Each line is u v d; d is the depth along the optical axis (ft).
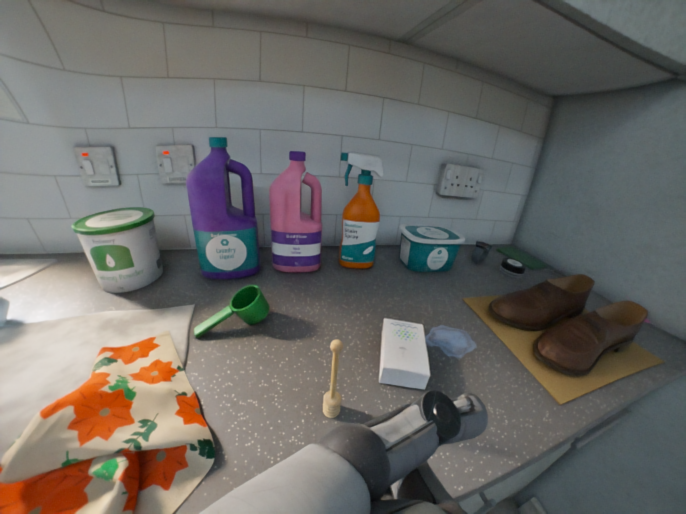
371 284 1.790
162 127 1.552
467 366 1.168
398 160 2.152
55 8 1.147
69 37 1.196
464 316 1.543
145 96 1.431
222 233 1.489
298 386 0.992
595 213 2.007
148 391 0.761
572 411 0.930
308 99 1.749
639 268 1.675
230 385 0.949
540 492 2.421
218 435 0.762
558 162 2.328
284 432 0.812
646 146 1.588
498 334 1.389
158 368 0.926
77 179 1.505
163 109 1.503
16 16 1.136
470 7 1.094
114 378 0.750
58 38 1.188
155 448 0.613
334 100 1.799
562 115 2.212
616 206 1.823
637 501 1.671
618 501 1.767
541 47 1.323
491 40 1.397
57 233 1.607
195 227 1.453
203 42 1.394
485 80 2.002
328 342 1.240
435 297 1.716
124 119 1.449
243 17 1.392
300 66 1.631
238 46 1.466
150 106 1.468
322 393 0.976
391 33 1.571
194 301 1.394
